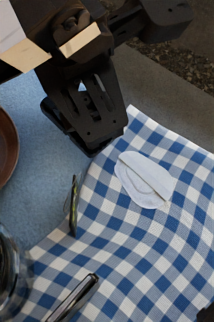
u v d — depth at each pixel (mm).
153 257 523
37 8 281
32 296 508
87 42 325
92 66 395
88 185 547
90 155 509
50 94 395
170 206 542
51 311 503
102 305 506
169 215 539
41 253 521
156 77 1584
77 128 386
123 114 387
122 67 1594
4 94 586
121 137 568
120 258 522
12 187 547
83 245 526
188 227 534
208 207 542
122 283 514
